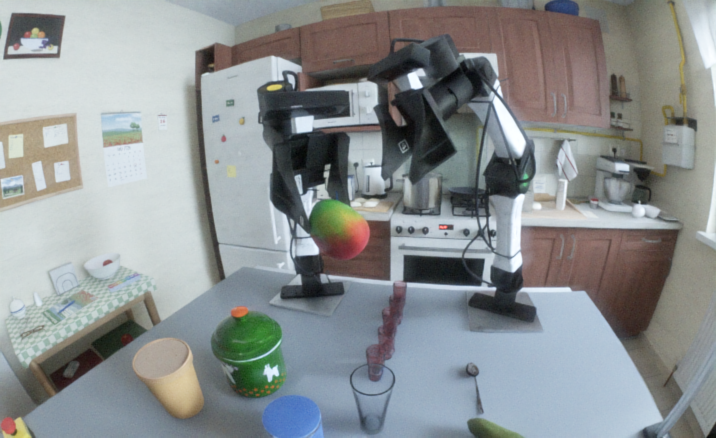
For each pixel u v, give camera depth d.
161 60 1.512
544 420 0.331
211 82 1.594
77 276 1.064
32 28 0.587
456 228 1.403
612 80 1.264
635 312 1.121
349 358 0.588
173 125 1.717
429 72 0.396
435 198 1.477
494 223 1.330
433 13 1.382
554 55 1.205
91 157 1.148
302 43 1.686
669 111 0.925
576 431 0.279
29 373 0.640
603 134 1.413
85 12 0.870
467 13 1.316
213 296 0.864
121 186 1.364
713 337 0.416
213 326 0.702
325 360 0.584
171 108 1.678
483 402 0.415
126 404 0.383
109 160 1.265
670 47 0.733
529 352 0.515
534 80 1.298
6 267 0.647
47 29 0.677
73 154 1.025
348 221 0.355
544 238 1.282
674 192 0.968
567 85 1.232
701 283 0.647
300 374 0.541
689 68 0.620
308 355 0.602
